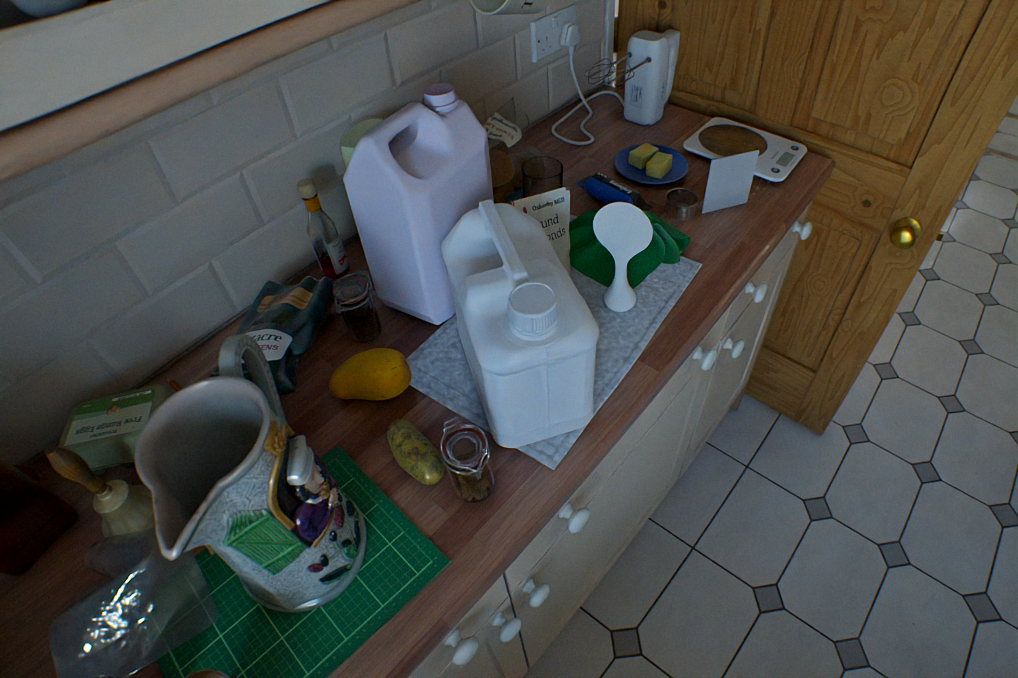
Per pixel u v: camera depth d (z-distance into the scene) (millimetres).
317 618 576
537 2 794
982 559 1406
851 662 1269
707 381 1163
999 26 854
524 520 648
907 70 983
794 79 1136
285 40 441
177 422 483
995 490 1533
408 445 685
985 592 1351
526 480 683
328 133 879
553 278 630
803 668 1270
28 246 617
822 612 1354
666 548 1505
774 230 978
